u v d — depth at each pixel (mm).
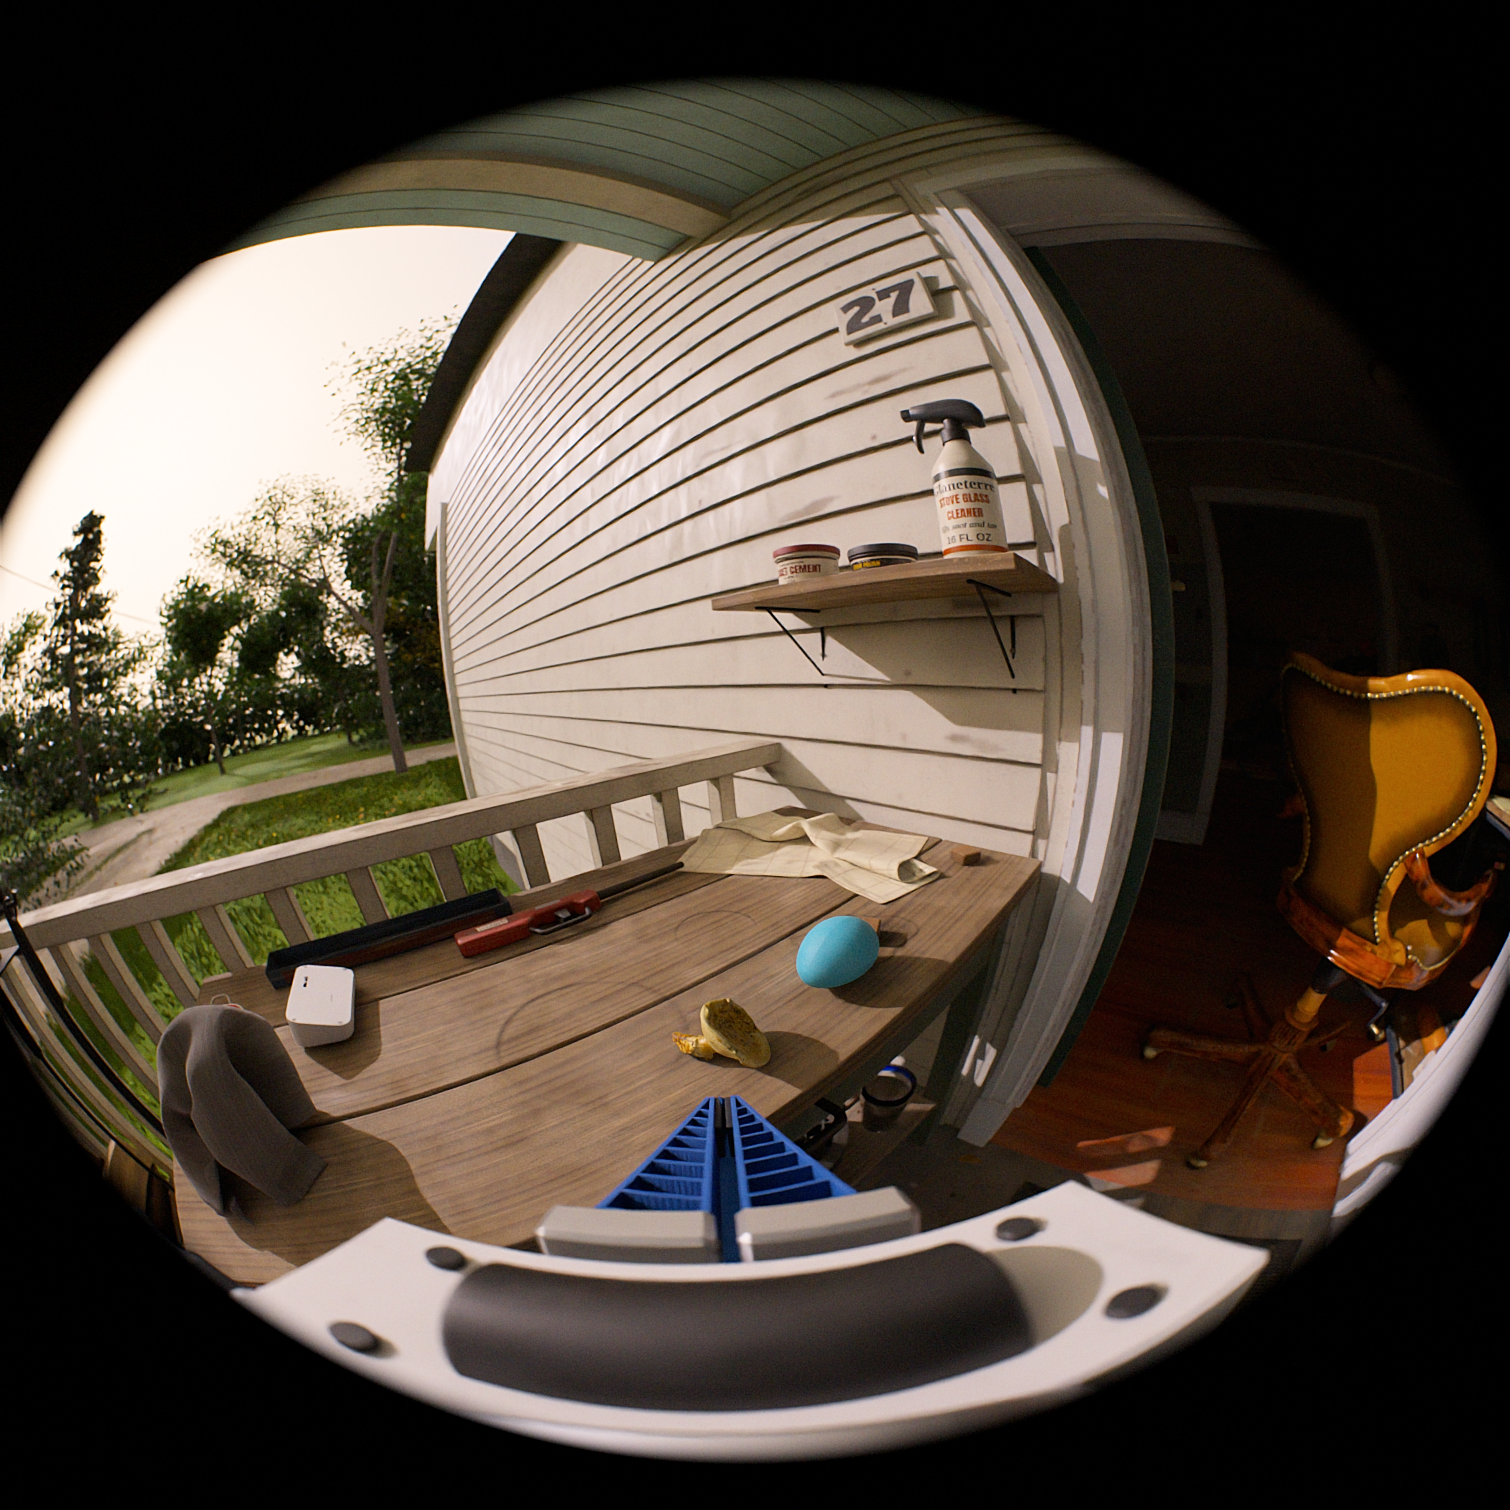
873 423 540
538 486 1419
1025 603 488
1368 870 293
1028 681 514
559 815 607
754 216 428
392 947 384
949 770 631
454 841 515
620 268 780
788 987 357
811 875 556
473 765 3193
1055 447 375
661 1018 324
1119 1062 779
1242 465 1084
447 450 2805
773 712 850
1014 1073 606
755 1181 68
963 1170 610
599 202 328
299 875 382
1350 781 336
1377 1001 223
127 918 199
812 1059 273
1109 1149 534
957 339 390
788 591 548
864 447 563
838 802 796
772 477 698
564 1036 299
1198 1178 331
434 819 499
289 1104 143
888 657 654
